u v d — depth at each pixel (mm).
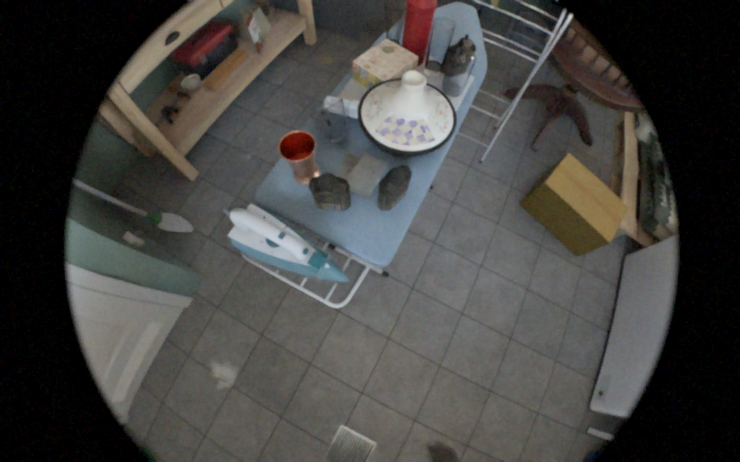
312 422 1257
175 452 1171
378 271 1471
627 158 1631
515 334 1408
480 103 1889
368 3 2249
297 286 599
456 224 1591
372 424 1263
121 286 936
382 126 619
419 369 1347
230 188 1625
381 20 2164
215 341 1356
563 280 1505
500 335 1405
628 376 1098
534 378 1340
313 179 564
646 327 1127
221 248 1508
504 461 1213
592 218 1319
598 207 1338
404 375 1336
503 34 2178
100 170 1447
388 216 636
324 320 1407
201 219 1559
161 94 1556
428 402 1300
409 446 1235
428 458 1219
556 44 1310
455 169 1706
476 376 1341
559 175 1388
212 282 1449
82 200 1107
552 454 1217
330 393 1301
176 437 1197
